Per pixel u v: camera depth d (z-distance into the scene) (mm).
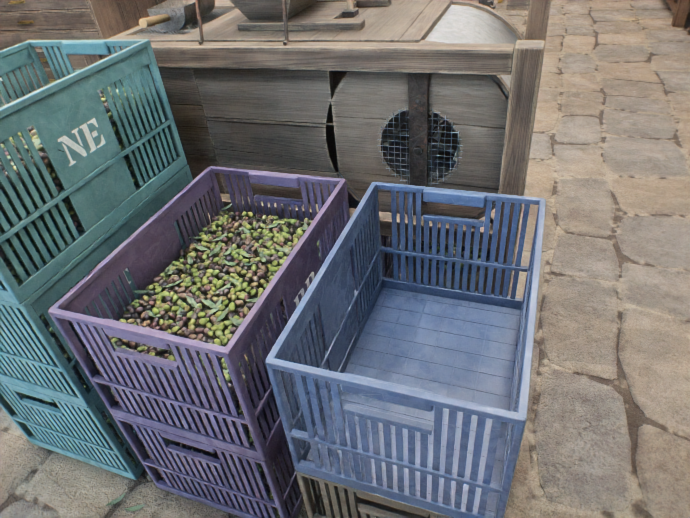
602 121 2638
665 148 2349
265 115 1281
